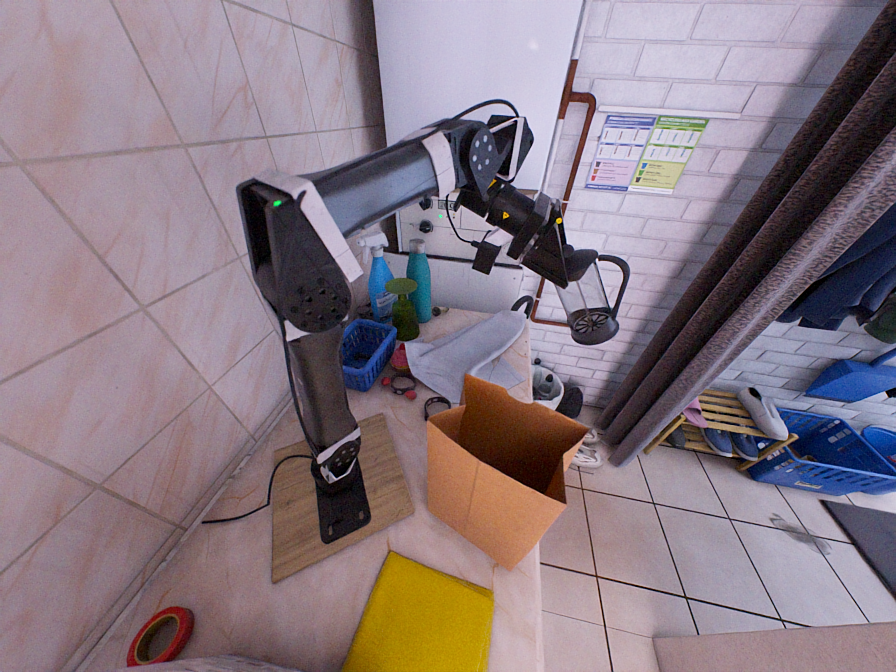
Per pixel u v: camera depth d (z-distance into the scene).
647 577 1.115
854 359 1.242
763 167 0.884
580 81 0.834
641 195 0.993
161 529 0.393
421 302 0.817
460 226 0.885
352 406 0.623
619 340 1.409
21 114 0.233
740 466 1.460
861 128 0.619
